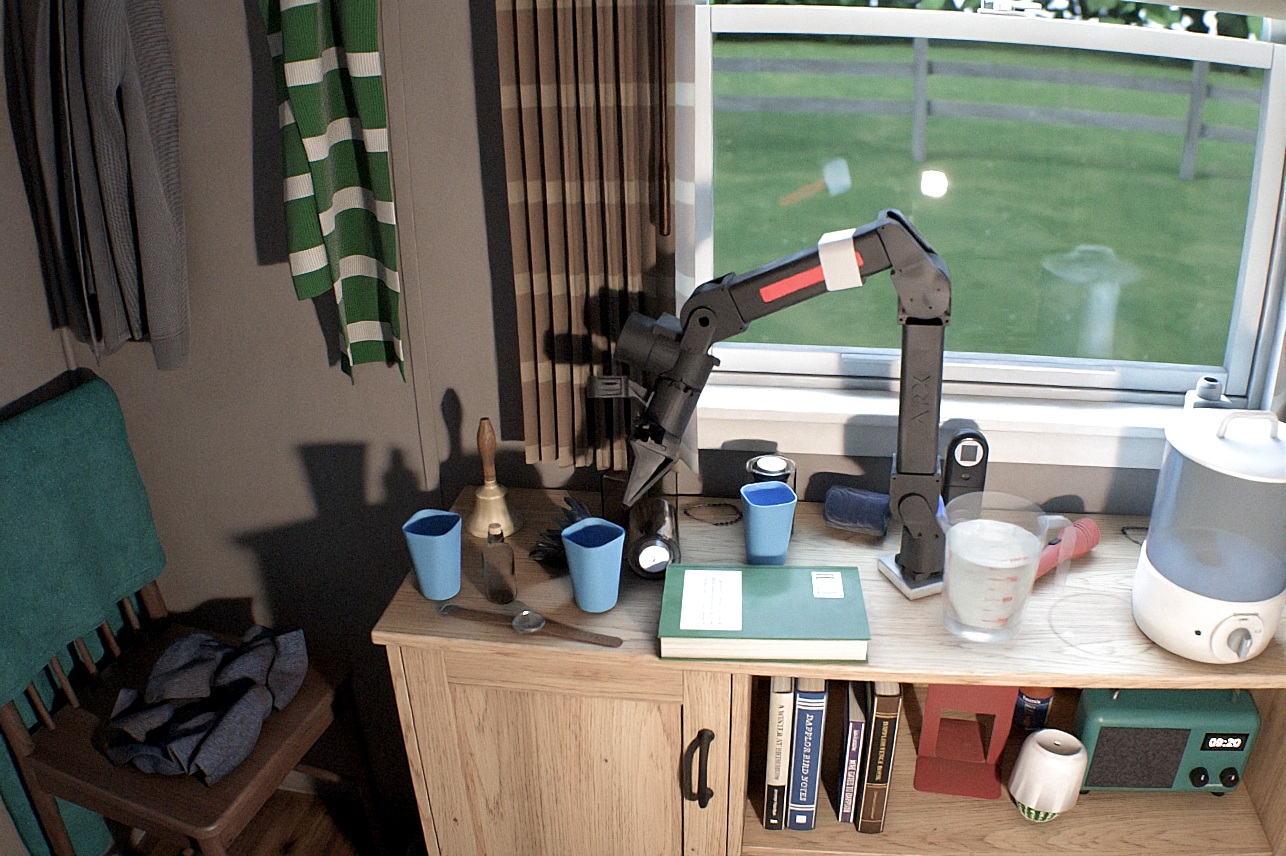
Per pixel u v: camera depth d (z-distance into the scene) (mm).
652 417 1232
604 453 1413
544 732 1268
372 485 1605
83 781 1311
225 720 1346
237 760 1353
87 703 1471
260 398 1568
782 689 1247
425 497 1600
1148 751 1291
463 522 1458
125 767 1344
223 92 1365
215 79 1358
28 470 1365
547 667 1213
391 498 1610
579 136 1251
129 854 1749
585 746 1269
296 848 1799
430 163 1374
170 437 1625
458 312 1462
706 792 1210
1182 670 1099
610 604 1248
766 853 1309
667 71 1189
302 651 1511
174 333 1413
